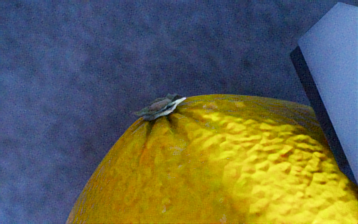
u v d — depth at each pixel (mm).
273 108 119
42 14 149
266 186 108
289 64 148
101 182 121
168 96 122
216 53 149
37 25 150
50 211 161
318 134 115
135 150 119
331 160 112
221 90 151
